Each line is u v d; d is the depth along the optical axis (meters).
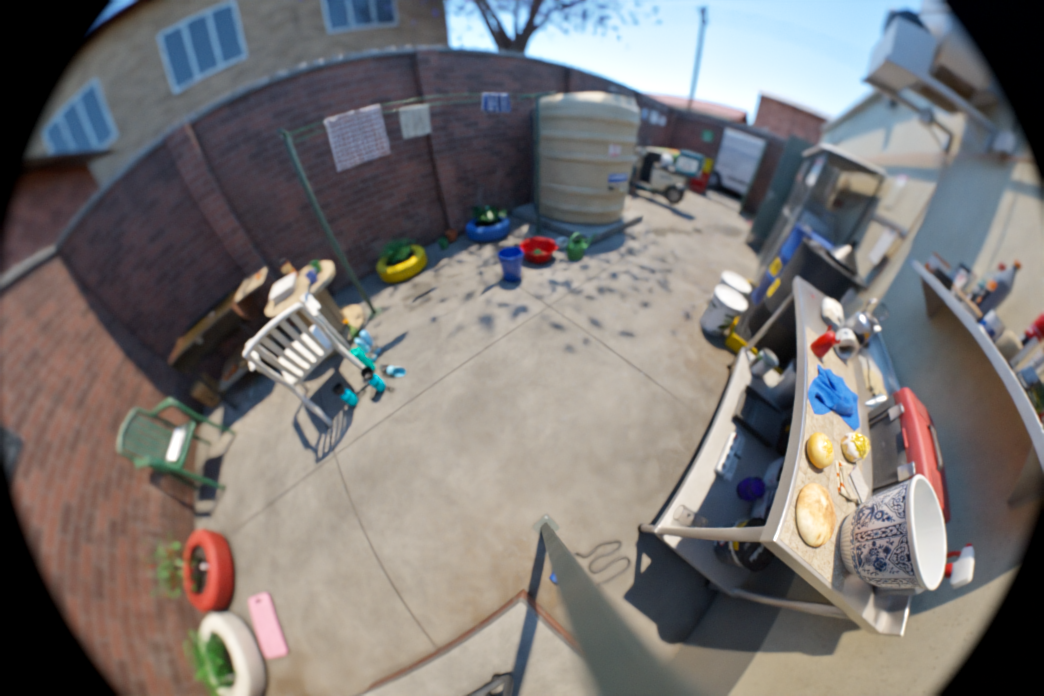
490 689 0.309
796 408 0.432
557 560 0.307
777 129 3.875
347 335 1.774
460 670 0.373
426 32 2.092
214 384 1.247
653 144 4.720
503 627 0.499
